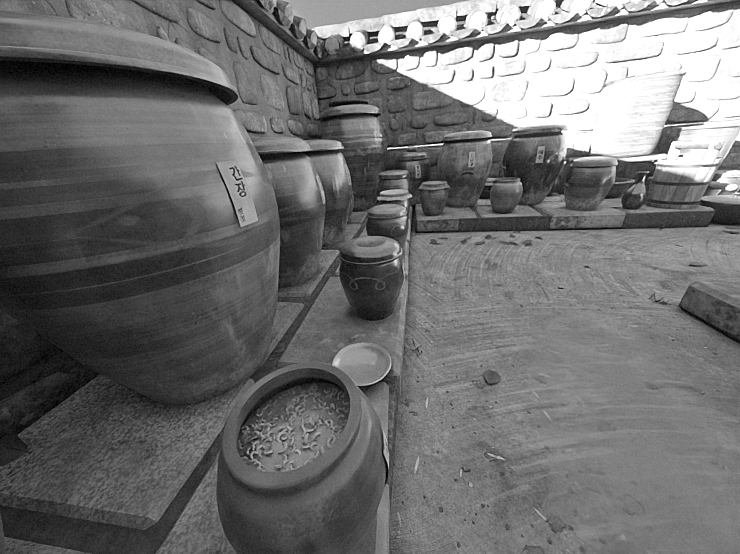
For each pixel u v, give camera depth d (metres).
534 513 0.496
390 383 0.657
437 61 2.323
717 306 0.880
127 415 0.616
